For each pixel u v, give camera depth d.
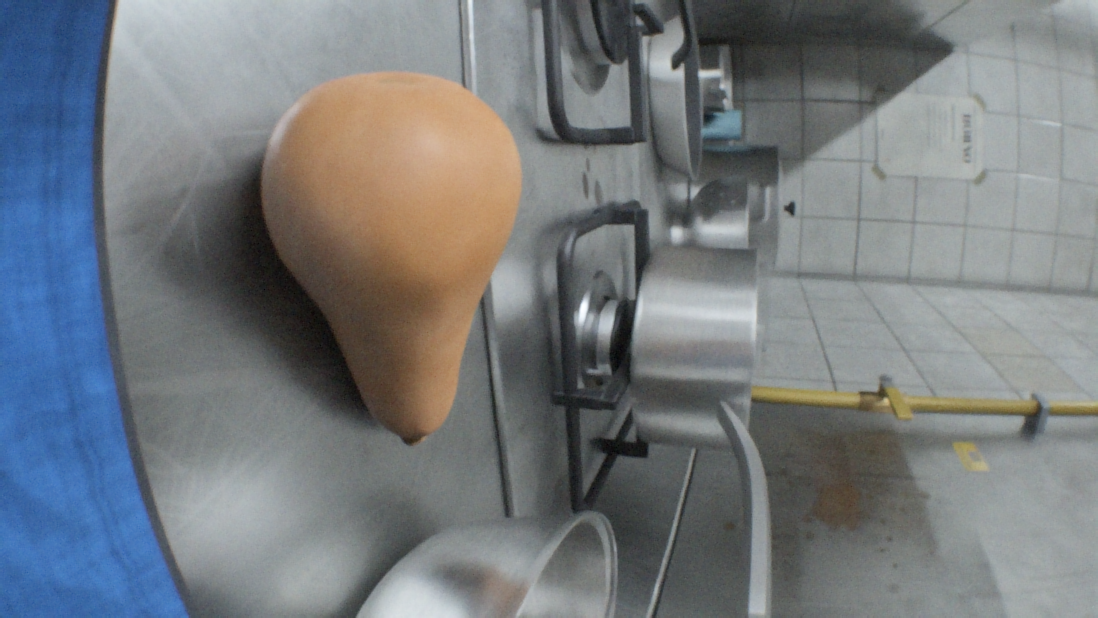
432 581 0.136
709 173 0.969
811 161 1.162
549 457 0.320
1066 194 0.907
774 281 1.235
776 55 1.113
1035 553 0.288
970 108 0.963
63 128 0.064
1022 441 0.444
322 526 0.146
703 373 0.309
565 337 0.300
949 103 0.982
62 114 0.063
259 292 0.124
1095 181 0.854
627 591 0.335
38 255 0.062
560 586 0.227
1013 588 0.265
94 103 0.072
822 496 0.431
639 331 0.324
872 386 0.647
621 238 0.465
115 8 0.070
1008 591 0.264
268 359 0.127
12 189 0.055
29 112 0.055
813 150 1.151
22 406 0.058
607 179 0.412
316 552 0.142
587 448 0.399
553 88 0.259
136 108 0.083
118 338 0.083
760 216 0.934
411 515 0.192
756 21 0.952
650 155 0.610
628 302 0.398
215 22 0.098
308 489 0.141
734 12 0.894
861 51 1.032
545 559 0.134
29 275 0.060
